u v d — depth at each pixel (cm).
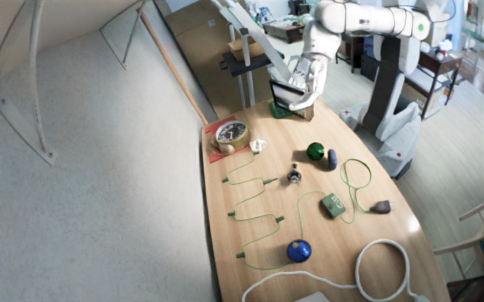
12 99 7.6
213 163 63.7
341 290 26.7
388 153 75.4
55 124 15.0
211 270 41.5
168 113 57.0
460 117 90.3
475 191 52.2
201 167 69.9
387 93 64.7
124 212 24.0
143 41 51.5
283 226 41.7
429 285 16.4
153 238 27.9
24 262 5.0
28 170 9.6
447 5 66.2
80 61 21.0
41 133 10.9
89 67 23.5
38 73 11.7
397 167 72.6
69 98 18.2
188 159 60.3
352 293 25.2
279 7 502.6
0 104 5.6
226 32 99.1
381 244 29.4
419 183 85.6
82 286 10.4
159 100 53.0
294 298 29.1
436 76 75.3
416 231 26.5
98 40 26.5
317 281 30.1
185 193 48.4
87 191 18.2
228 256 40.6
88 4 11.9
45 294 5.3
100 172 22.0
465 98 95.6
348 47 202.8
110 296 13.1
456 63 65.3
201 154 76.2
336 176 45.2
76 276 10.5
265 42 64.3
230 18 84.8
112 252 17.8
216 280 40.9
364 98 155.8
